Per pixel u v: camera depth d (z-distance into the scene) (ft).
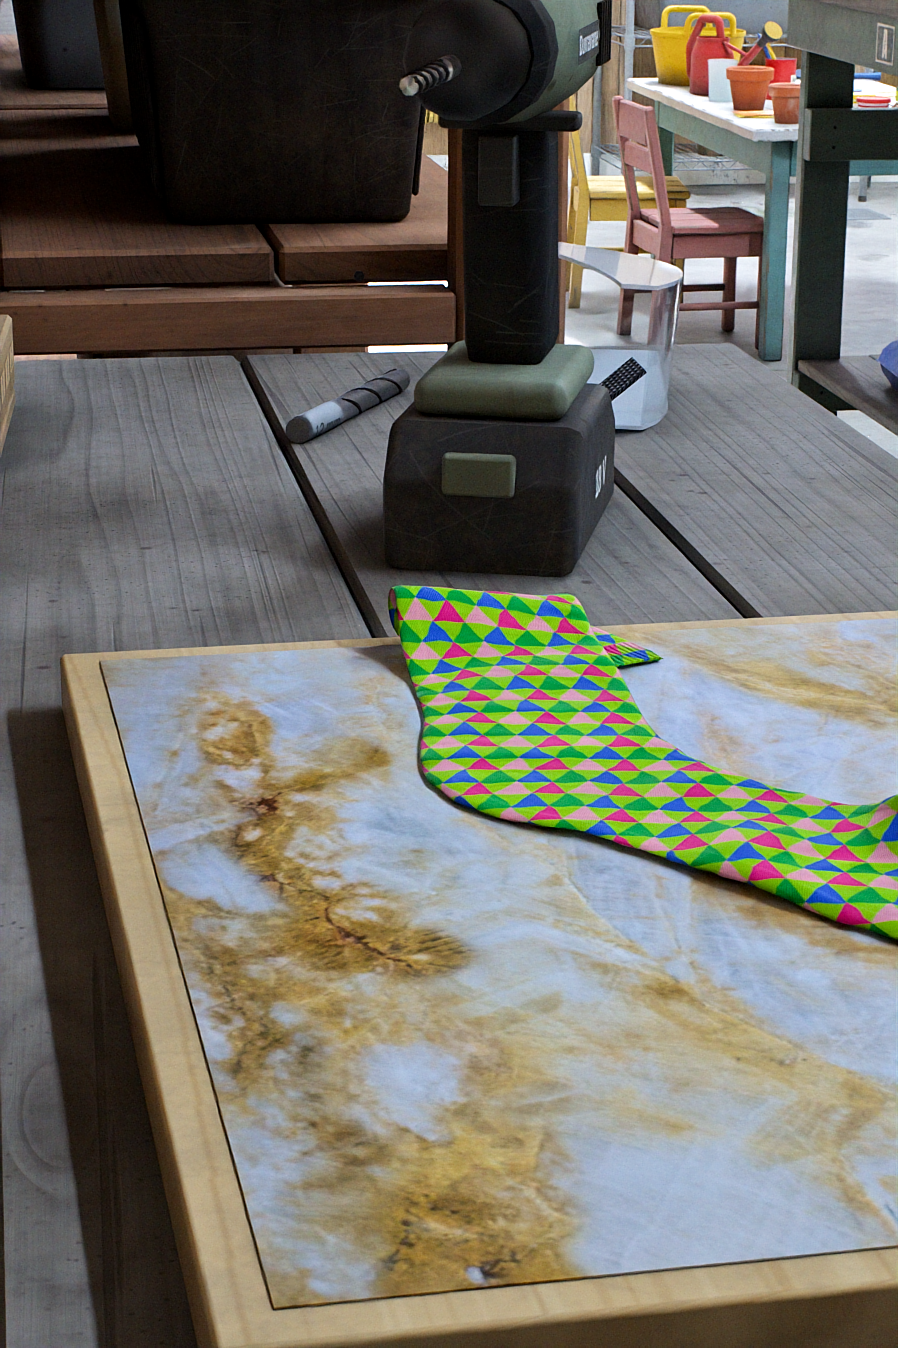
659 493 3.780
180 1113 1.828
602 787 2.419
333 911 2.162
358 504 3.708
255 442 4.072
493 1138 1.792
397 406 4.327
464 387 3.379
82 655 2.824
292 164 5.294
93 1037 2.085
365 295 4.992
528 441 3.351
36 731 2.780
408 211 5.384
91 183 5.920
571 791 2.406
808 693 2.710
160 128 5.257
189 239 5.146
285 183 5.306
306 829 2.337
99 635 3.108
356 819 2.361
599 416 3.497
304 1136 1.793
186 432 4.135
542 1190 1.725
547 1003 1.997
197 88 5.210
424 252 5.104
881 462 3.971
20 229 5.256
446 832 2.332
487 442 3.358
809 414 4.289
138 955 2.081
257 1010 1.982
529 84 3.143
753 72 20.047
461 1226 1.680
